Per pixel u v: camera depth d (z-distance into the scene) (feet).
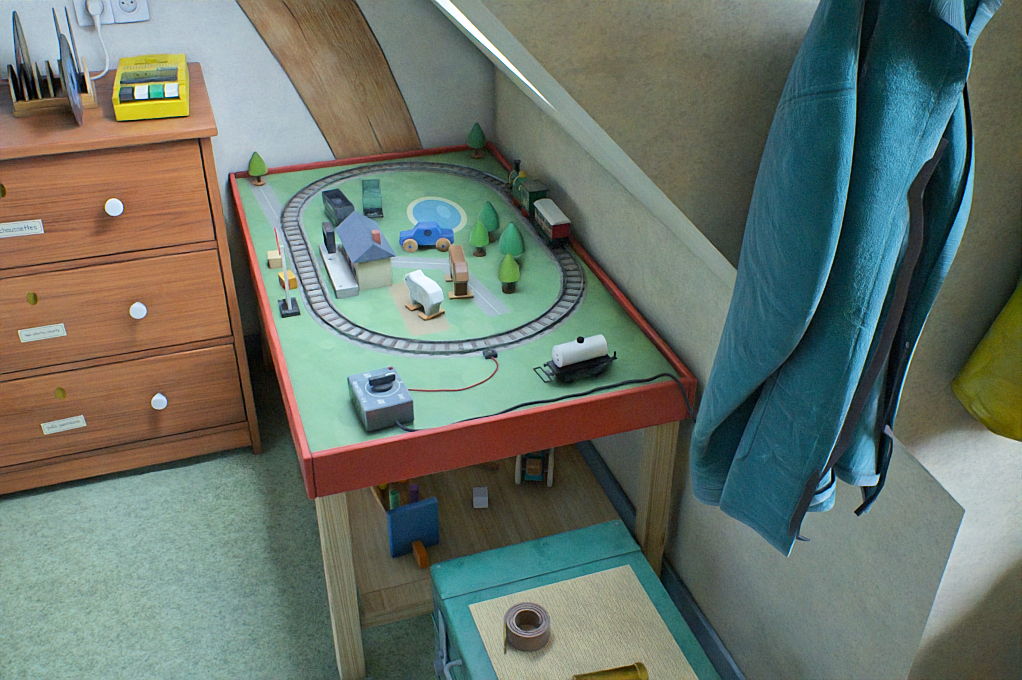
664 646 5.125
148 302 7.100
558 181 7.551
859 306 2.412
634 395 5.681
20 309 6.821
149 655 6.409
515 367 5.938
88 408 7.385
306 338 6.191
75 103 6.388
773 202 2.386
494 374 5.876
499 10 2.224
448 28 8.253
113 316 7.069
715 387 2.786
